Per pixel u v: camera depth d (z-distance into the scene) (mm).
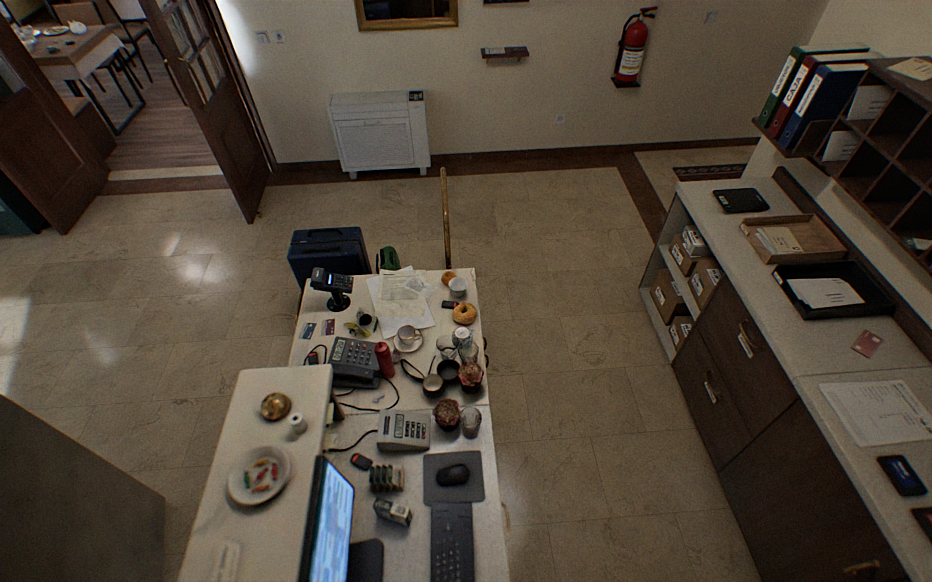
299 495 1199
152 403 2589
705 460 2326
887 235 1804
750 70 3680
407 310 2013
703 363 2242
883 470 1391
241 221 3618
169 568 2051
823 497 1543
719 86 3762
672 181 3865
